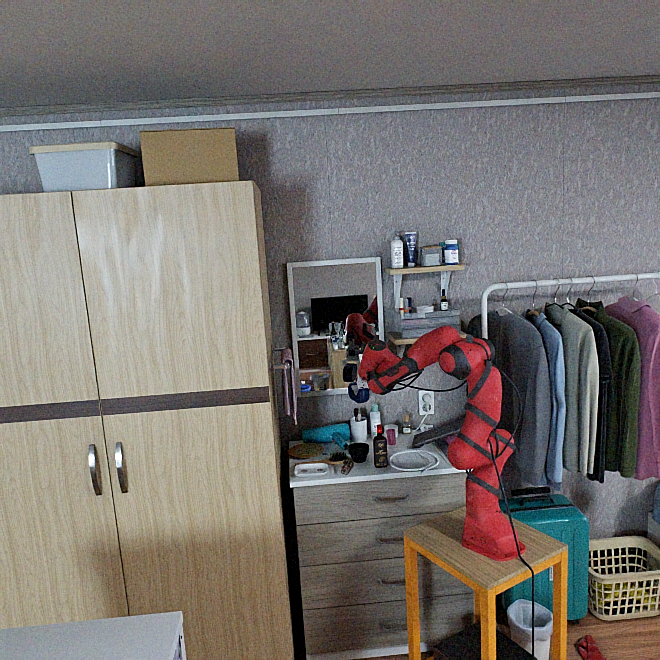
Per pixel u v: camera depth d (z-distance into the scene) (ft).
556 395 7.572
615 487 9.547
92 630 4.777
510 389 8.163
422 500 7.714
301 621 9.028
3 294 6.457
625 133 8.548
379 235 8.559
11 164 8.036
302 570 7.771
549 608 8.431
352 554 7.781
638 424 7.992
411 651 7.266
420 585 7.932
